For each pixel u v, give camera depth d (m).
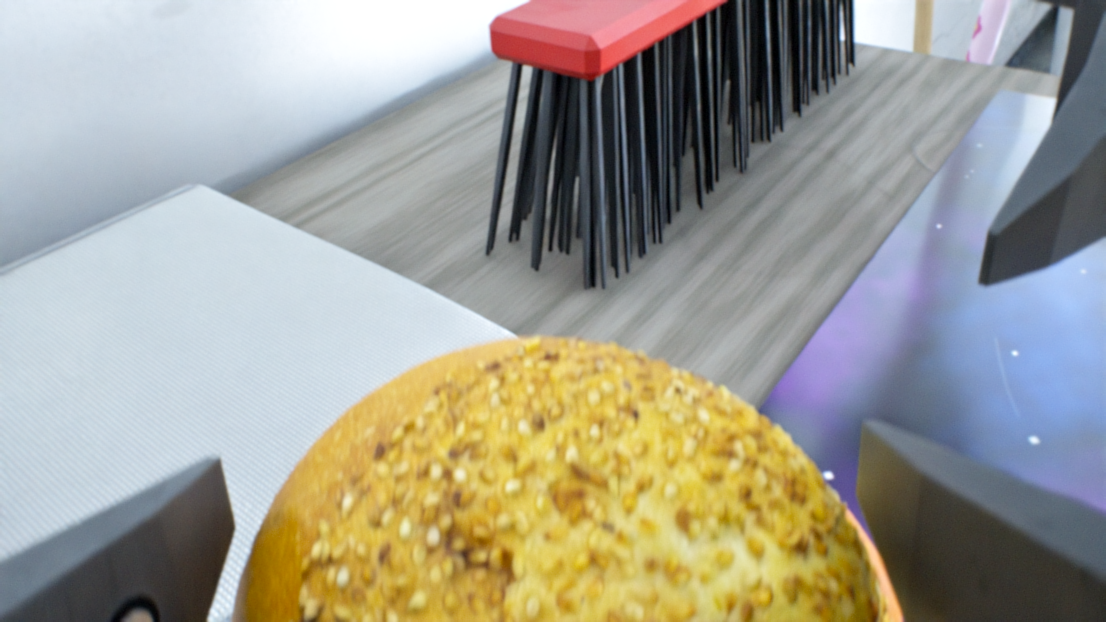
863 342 0.294
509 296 0.331
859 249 0.347
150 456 0.237
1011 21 2.274
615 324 0.314
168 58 0.380
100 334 0.284
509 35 0.294
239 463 0.233
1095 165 0.122
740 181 0.398
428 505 0.081
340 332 0.277
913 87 0.477
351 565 0.081
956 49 1.810
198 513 0.089
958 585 0.075
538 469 0.083
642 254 0.347
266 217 0.343
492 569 0.080
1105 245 0.335
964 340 0.292
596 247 0.357
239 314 0.289
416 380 0.099
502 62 0.539
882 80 0.488
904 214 0.368
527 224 0.375
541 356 0.096
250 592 0.089
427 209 0.390
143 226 0.341
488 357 0.098
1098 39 0.132
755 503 0.083
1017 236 0.119
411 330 0.276
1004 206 0.118
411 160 0.432
